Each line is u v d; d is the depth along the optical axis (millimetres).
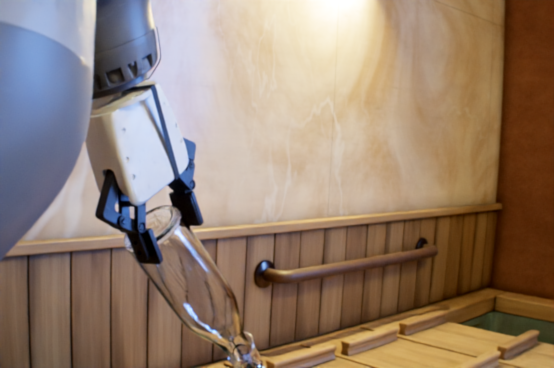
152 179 695
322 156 1842
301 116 1770
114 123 654
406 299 2183
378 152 2018
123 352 1429
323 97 1823
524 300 2382
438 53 2211
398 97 2067
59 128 197
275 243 1728
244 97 1625
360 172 1966
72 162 217
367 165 1986
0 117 174
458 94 2324
